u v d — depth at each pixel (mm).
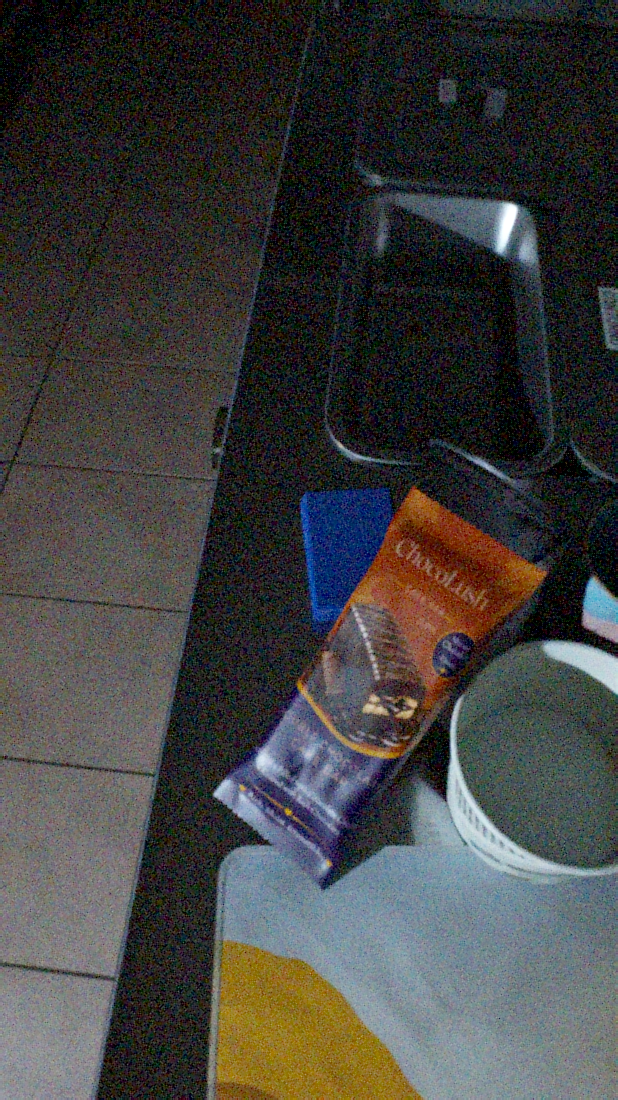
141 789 1291
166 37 2597
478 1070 356
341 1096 350
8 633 1436
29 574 1502
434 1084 353
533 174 717
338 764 385
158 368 1788
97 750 1324
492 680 407
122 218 2075
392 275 770
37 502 1590
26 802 1277
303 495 529
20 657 1411
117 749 1326
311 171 723
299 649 470
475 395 706
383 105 775
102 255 1995
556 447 549
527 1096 351
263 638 473
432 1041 362
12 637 1432
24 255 1993
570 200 693
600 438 552
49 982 1140
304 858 401
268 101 2388
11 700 1369
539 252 660
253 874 401
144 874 402
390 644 377
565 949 384
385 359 728
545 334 608
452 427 686
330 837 389
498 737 435
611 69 819
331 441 554
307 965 379
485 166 722
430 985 375
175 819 417
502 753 430
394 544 380
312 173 721
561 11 903
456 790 388
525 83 798
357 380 688
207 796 424
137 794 1287
